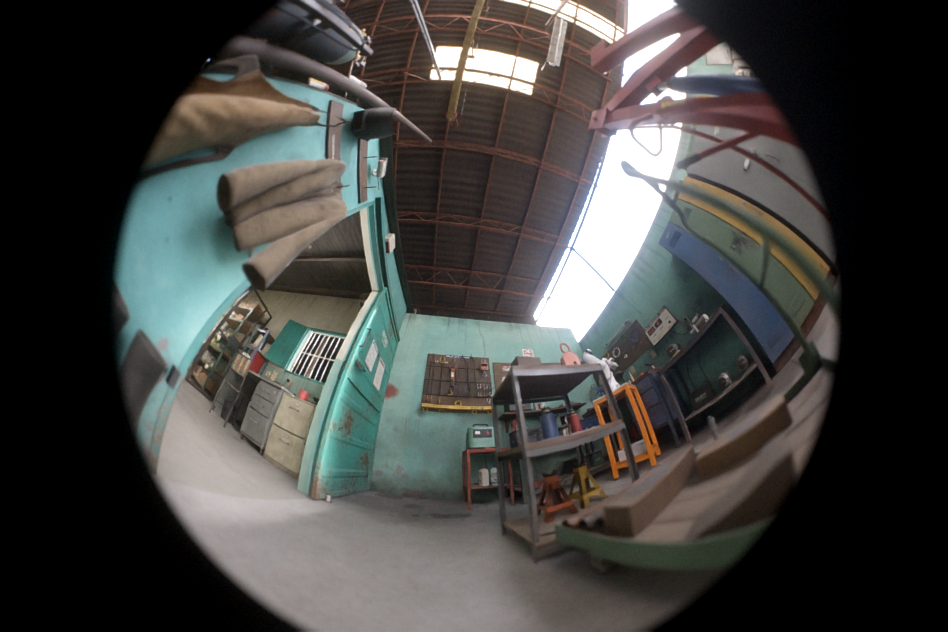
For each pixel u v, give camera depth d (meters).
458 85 1.110
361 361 1.361
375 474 1.215
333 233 1.716
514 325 3.328
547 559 0.179
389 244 1.697
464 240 4.378
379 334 1.820
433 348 2.656
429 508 0.865
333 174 0.493
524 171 3.152
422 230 4.101
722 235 0.471
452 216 3.790
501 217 3.962
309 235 0.462
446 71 1.444
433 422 1.844
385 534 0.333
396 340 2.472
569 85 1.487
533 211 3.818
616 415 0.650
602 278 2.622
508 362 2.689
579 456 0.787
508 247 4.542
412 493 1.165
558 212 3.800
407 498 1.075
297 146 0.317
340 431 0.896
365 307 1.686
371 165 1.007
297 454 0.661
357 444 1.088
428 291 5.503
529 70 1.374
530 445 0.533
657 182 0.186
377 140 0.921
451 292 5.541
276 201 0.296
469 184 3.383
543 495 0.570
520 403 0.686
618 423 0.596
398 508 0.743
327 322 2.377
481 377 2.401
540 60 1.126
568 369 0.820
